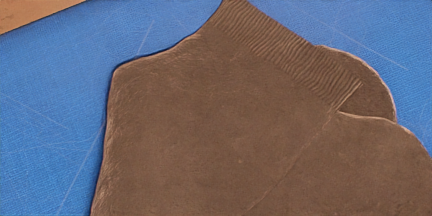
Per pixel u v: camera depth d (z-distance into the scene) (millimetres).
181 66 668
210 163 649
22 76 684
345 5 696
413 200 659
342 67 672
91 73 683
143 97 653
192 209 641
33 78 684
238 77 668
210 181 647
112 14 693
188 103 656
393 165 660
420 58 687
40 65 686
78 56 686
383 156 660
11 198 664
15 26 1160
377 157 659
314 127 657
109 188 638
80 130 674
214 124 654
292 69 670
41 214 661
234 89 664
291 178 657
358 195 655
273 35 680
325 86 667
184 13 693
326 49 682
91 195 664
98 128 674
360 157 659
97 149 671
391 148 661
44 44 689
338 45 689
